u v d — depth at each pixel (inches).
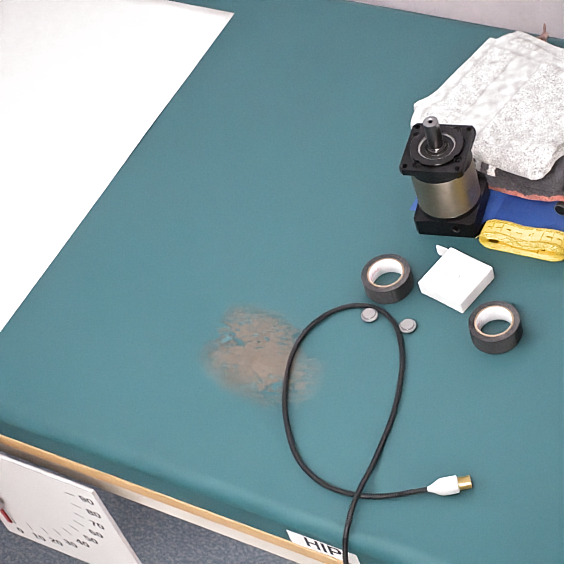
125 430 58.34
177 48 70.95
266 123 66.60
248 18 71.07
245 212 63.70
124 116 68.96
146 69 70.57
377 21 68.87
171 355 60.02
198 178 65.55
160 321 61.21
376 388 56.78
